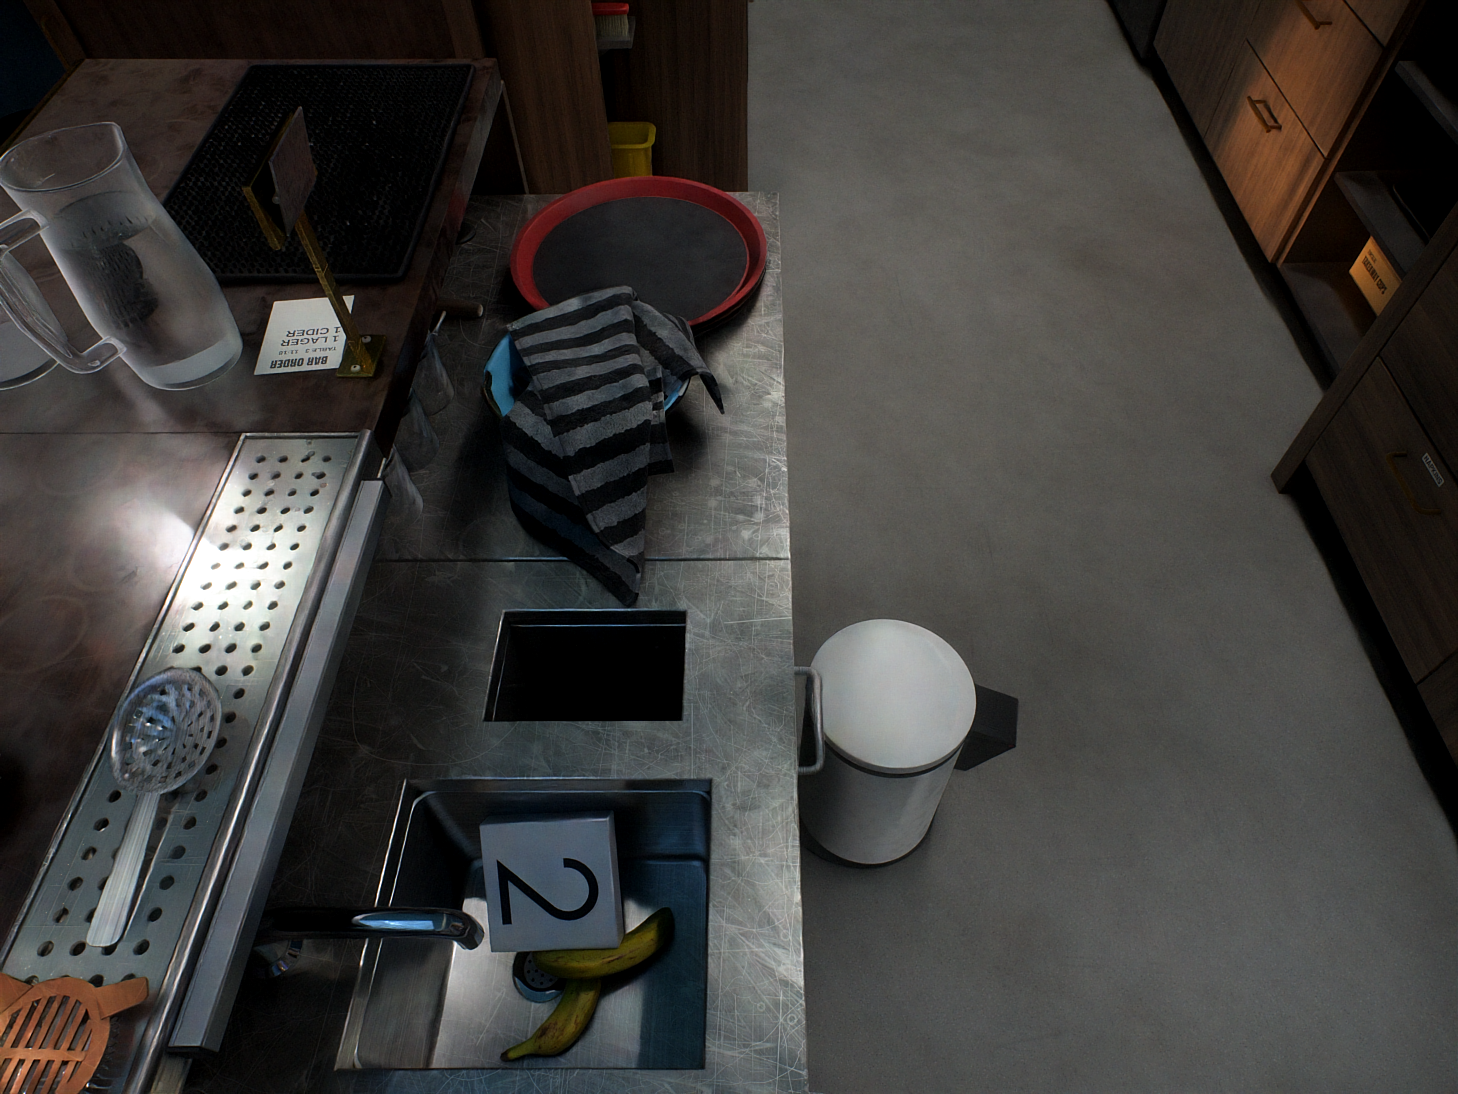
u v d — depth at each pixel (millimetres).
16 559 769
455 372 1188
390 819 836
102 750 666
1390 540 1815
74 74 1254
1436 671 1700
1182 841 1709
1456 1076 1486
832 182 3015
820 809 1592
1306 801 1750
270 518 791
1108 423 2343
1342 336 2339
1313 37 2356
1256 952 1595
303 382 890
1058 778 1786
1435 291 1700
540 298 1240
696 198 1359
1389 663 1910
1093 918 1632
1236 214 2851
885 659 1452
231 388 887
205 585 787
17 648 718
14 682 700
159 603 740
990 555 2106
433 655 937
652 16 2401
